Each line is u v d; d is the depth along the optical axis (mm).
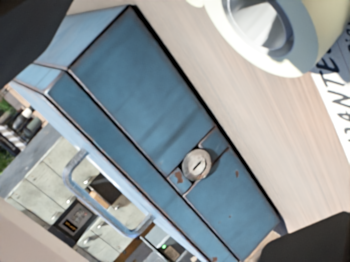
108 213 390
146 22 268
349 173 235
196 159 329
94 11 303
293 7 125
